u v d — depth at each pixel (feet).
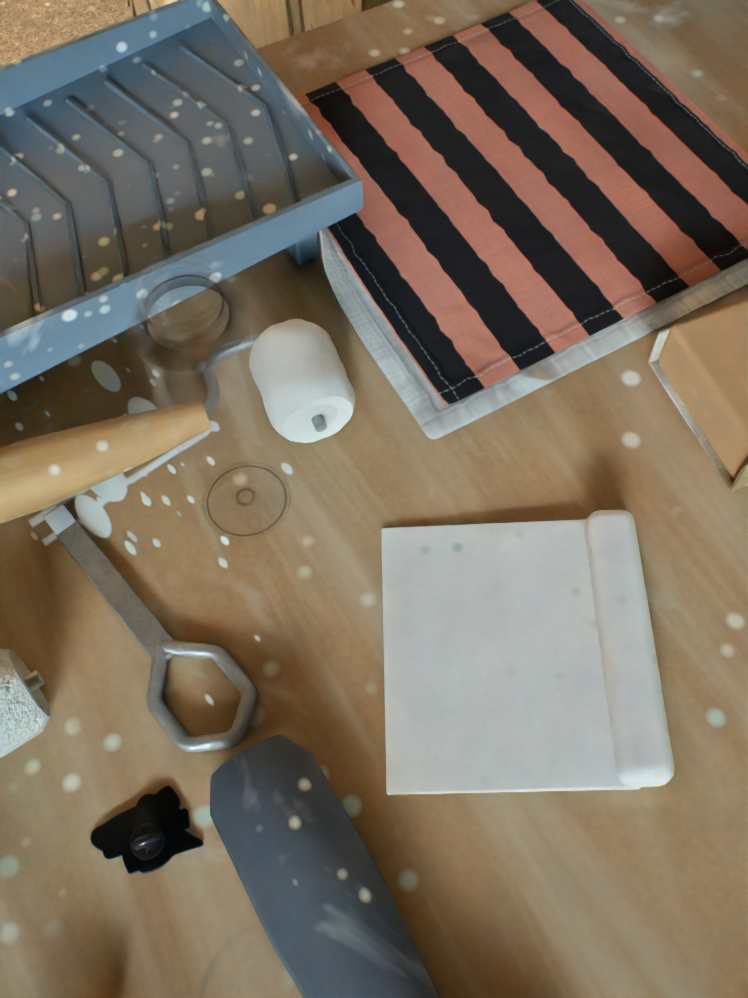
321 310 1.375
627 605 1.094
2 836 1.042
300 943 0.915
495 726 1.073
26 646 1.145
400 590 1.159
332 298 1.385
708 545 1.180
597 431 1.264
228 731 1.074
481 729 1.072
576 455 1.247
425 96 1.573
